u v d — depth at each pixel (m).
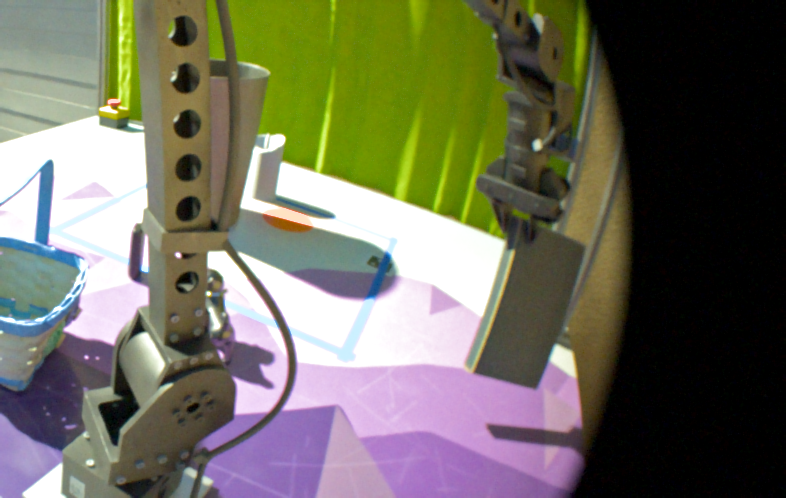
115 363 0.433
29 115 2.427
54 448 0.531
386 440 0.489
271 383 0.602
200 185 0.312
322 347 0.655
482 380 0.541
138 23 0.286
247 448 0.513
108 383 0.621
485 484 0.390
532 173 0.372
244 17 1.277
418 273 0.812
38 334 0.541
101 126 1.602
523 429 0.440
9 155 1.361
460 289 0.753
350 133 1.181
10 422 0.566
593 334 0.767
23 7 2.214
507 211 0.433
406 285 0.779
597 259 0.739
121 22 1.561
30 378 0.607
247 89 0.835
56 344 0.592
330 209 1.065
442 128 0.983
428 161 1.037
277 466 0.485
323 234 0.958
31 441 0.541
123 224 1.002
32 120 2.423
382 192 1.234
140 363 0.391
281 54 1.241
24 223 1.009
